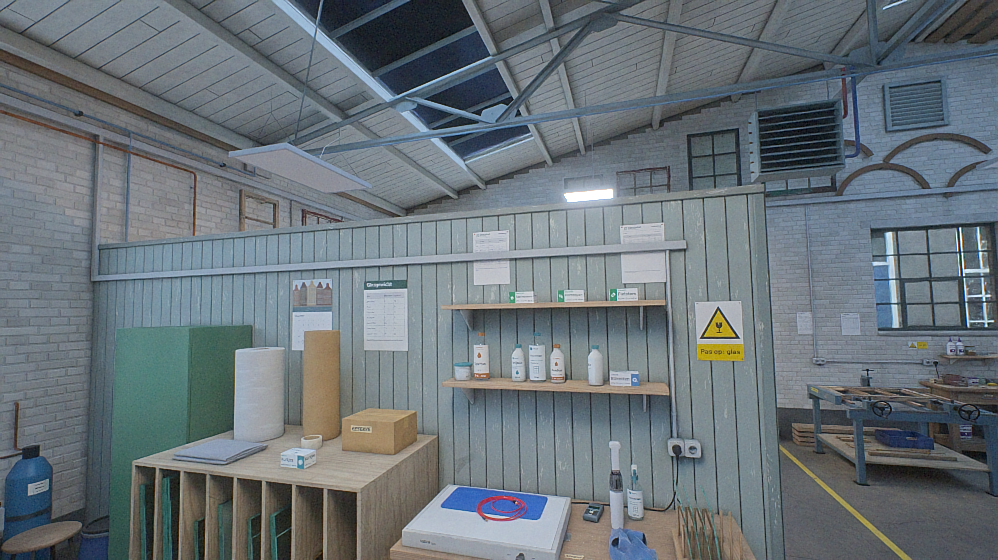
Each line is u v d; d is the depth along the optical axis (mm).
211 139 4218
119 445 2507
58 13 2734
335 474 1821
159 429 2421
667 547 1691
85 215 3236
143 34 3025
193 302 2964
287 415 2685
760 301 1947
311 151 4569
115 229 3426
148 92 3566
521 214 2307
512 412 2265
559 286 2227
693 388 2017
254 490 1936
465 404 2344
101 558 2659
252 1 2975
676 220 2078
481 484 2295
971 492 4127
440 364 2400
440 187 6792
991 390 4870
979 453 5189
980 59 5464
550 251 2224
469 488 2132
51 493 2793
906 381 5510
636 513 1907
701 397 2005
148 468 2089
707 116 6375
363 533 1680
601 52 4514
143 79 3420
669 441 1991
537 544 1618
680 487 2011
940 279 5588
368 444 2094
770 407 1914
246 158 3586
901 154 5655
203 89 3684
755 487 1922
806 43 5345
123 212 3487
